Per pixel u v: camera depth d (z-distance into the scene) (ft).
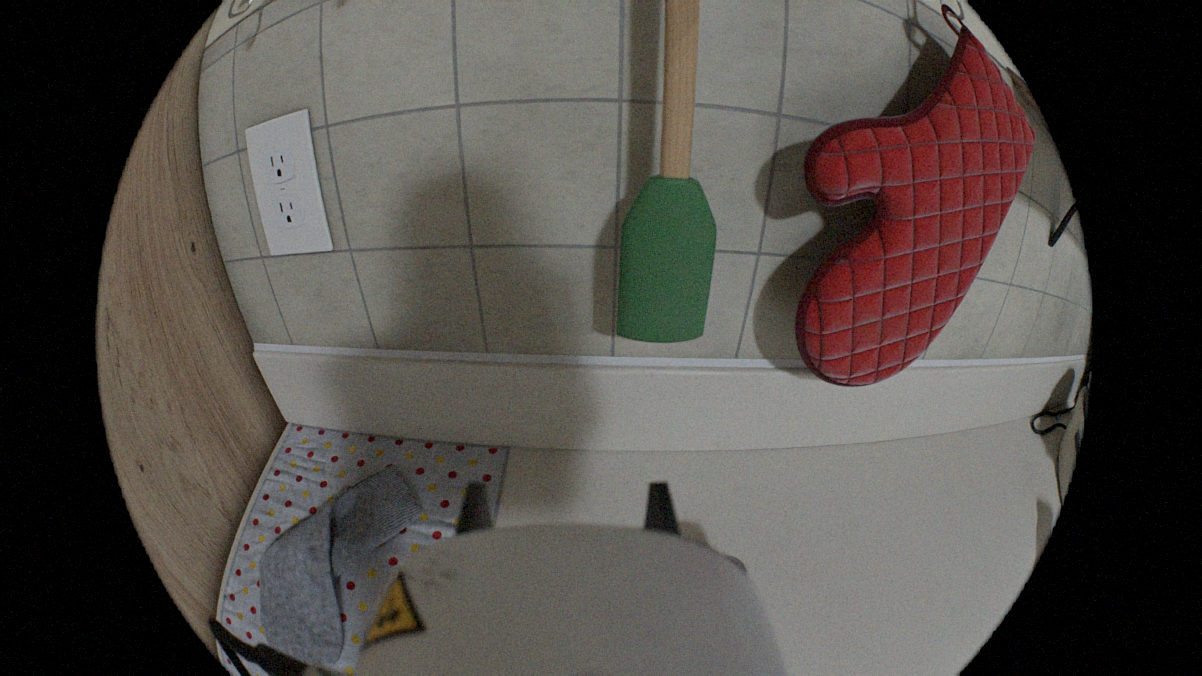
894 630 0.816
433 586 0.197
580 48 0.775
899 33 0.658
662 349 1.202
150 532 0.539
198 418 0.959
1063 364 1.162
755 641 0.181
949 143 0.630
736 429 1.327
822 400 1.254
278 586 0.882
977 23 0.517
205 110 0.756
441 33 0.746
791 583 1.010
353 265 1.072
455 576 0.201
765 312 1.123
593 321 1.156
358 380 1.262
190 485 0.861
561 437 1.363
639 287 0.876
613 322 1.156
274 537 1.036
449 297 1.125
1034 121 0.621
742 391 1.235
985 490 1.120
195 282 0.952
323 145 0.879
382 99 0.826
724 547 1.121
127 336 0.613
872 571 0.994
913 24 0.629
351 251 1.048
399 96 0.825
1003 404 1.288
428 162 0.918
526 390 1.253
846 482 1.260
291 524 1.088
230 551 0.950
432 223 1.006
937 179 0.680
